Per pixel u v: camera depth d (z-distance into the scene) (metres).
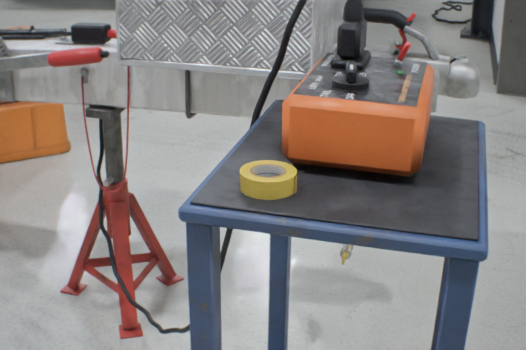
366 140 0.765
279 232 0.706
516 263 1.878
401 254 1.921
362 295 1.735
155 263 1.718
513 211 2.171
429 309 1.680
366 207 0.725
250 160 0.834
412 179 0.792
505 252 1.934
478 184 0.784
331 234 0.692
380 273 1.830
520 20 3.186
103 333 1.570
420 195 0.754
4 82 1.495
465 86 1.274
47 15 4.978
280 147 0.873
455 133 0.933
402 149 0.758
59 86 1.472
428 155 0.859
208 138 2.699
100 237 1.977
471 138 0.918
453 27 4.771
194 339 0.790
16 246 1.916
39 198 2.198
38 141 2.487
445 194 0.757
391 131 0.754
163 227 2.041
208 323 0.777
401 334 1.588
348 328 1.609
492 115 3.033
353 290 1.756
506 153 2.623
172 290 1.741
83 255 1.661
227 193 0.750
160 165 2.454
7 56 1.463
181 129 2.785
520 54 3.245
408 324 1.624
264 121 0.959
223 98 1.389
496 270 1.845
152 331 1.584
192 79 1.391
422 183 0.783
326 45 1.229
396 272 1.835
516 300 1.712
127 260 1.567
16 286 1.731
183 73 1.391
